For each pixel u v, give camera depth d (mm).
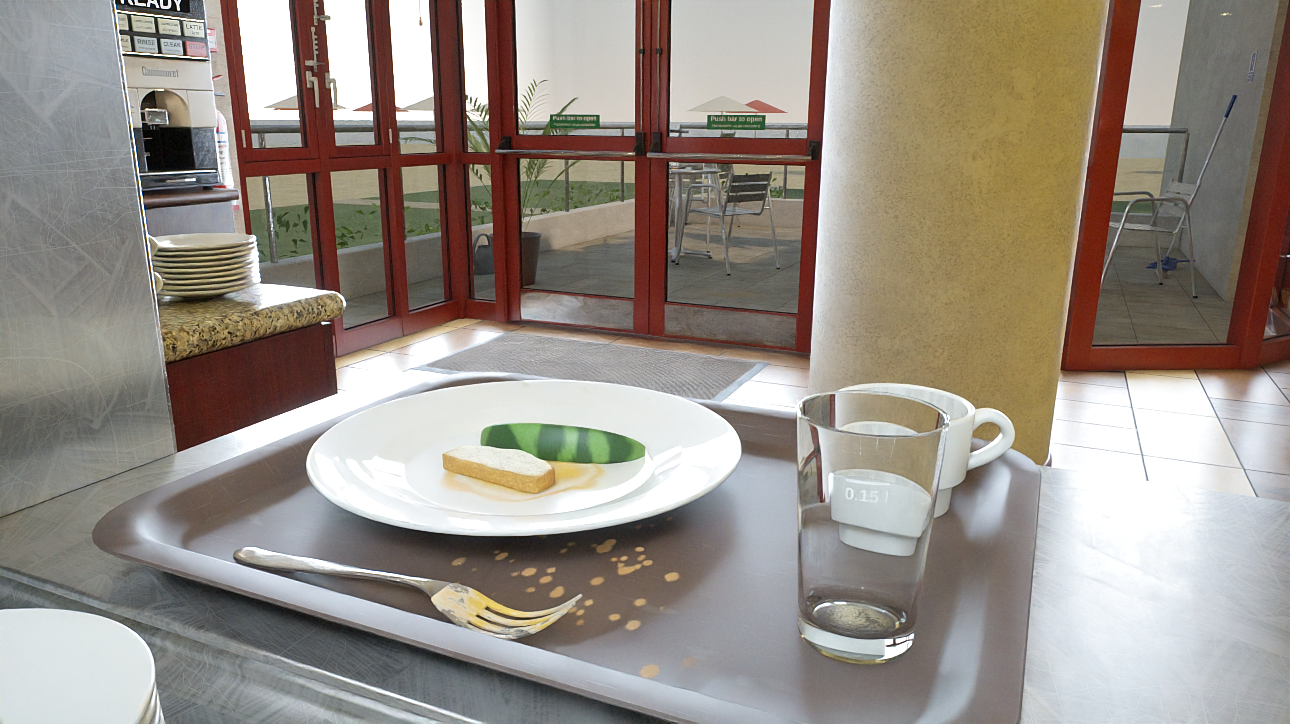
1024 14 2392
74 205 539
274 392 1172
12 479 525
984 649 362
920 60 2482
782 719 319
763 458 612
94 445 569
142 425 598
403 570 457
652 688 336
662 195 4636
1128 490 570
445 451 603
